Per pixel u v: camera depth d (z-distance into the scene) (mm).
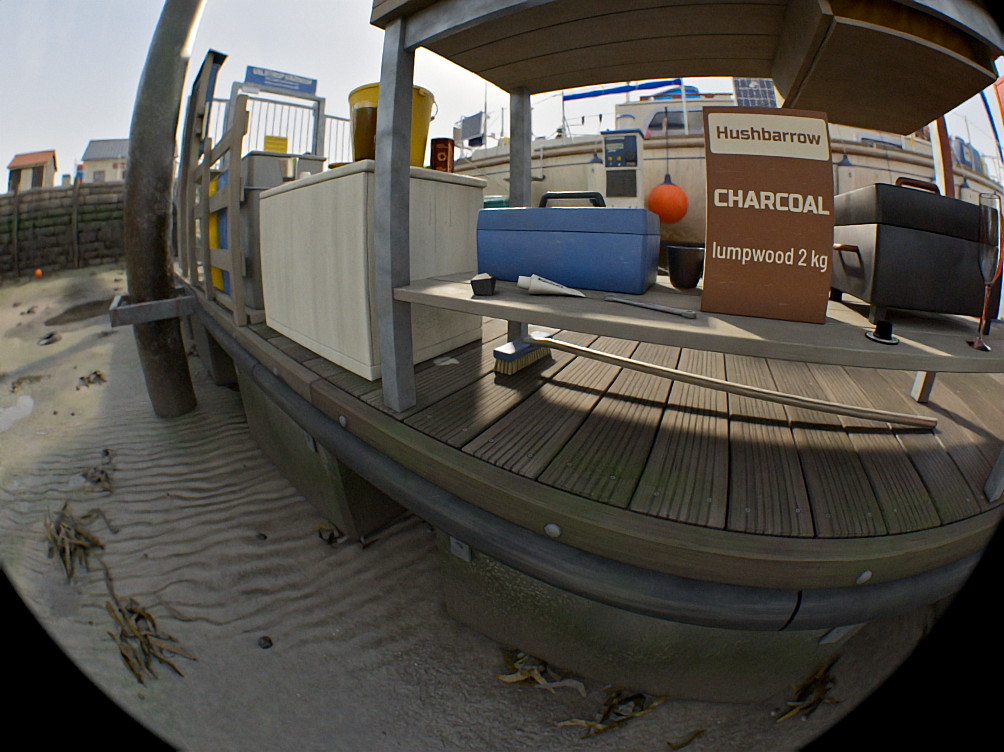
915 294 236
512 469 500
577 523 385
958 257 166
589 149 2970
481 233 740
